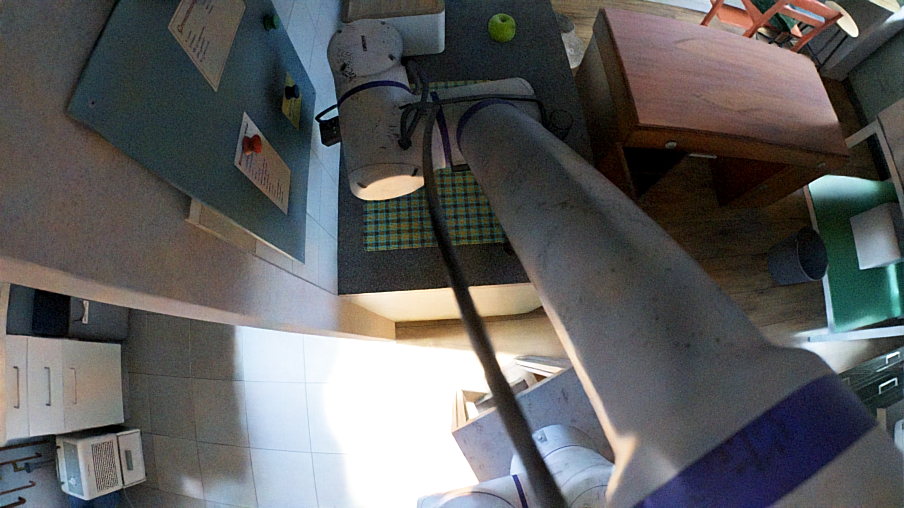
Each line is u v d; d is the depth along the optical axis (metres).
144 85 0.238
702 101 1.153
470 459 0.784
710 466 0.089
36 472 1.169
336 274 0.853
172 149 0.287
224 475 1.568
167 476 1.549
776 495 0.070
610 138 1.363
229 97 0.385
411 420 1.647
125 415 1.570
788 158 1.207
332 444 1.619
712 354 0.122
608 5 2.173
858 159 1.962
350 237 0.881
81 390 1.247
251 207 0.452
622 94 1.203
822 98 1.189
